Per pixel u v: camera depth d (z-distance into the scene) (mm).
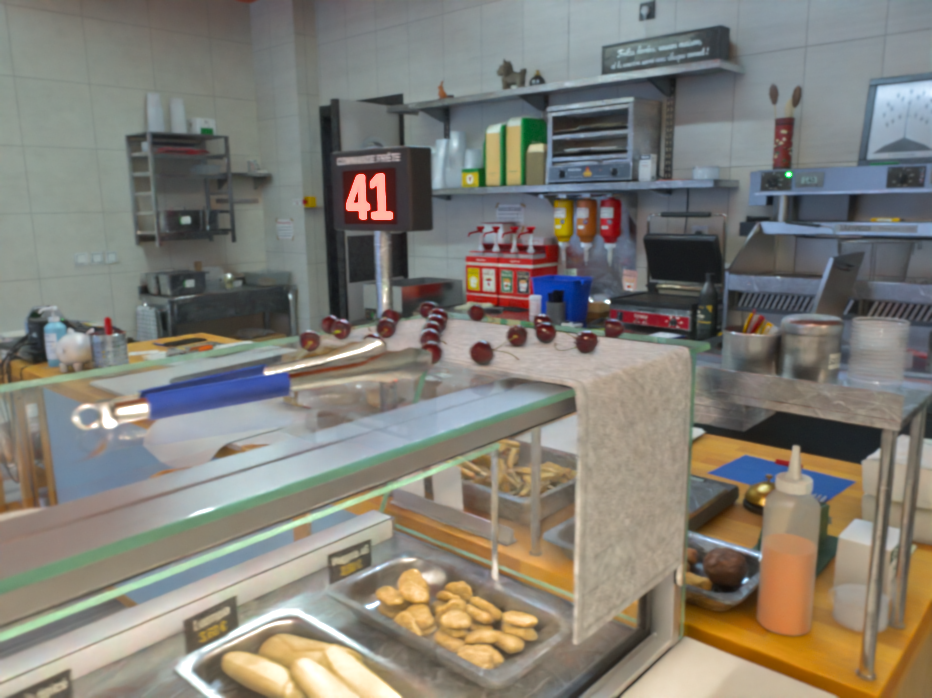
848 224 3054
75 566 377
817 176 3064
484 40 4465
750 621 1029
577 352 843
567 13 4063
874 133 3115
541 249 4392
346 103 4621
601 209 3896
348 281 4793
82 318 5019
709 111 3626
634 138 3601
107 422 594
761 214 3535
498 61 4420
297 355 852
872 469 1301
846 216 3173
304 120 5490
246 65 5678
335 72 5403
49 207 4787
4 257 4633
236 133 5685
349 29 5235
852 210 3209
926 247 3089
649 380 789
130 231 5184
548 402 669
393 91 5040
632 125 3581
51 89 4713
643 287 4010
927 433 2336
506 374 753
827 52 3241
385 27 4998
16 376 2800
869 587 882
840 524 1330
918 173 2827
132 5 5013
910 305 2744
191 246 5527
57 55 4715
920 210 3074
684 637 994
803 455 1690
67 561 374
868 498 1311
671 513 867
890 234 2958
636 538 809
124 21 4988
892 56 3082
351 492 527
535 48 4234
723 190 3639
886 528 863
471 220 4752
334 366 767
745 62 3478
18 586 358
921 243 2799
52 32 4679
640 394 776
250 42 5680
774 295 3116
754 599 1085
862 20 3134
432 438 562
